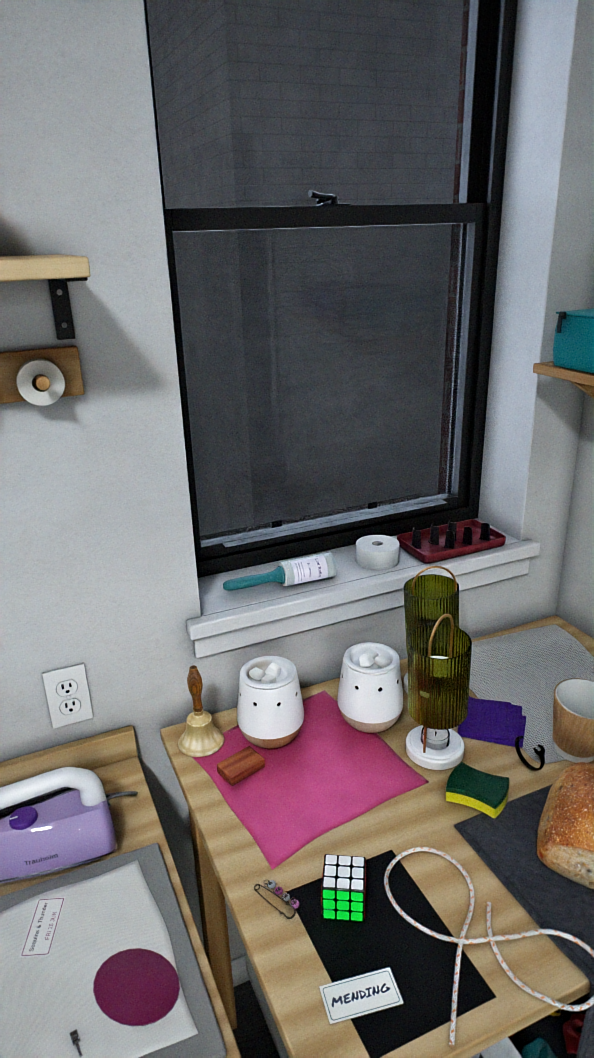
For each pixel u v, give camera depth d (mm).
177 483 1172
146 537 1183
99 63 925
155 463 1145
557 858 947
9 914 990
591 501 1504
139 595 1215
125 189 989
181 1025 843
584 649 1481
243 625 1288
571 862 936
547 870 981
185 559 1227
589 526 1522
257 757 1187
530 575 1591
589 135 1259
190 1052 816
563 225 1303
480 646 1479
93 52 918
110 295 1029
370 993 833
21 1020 855
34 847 1048
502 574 1536
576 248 1332
